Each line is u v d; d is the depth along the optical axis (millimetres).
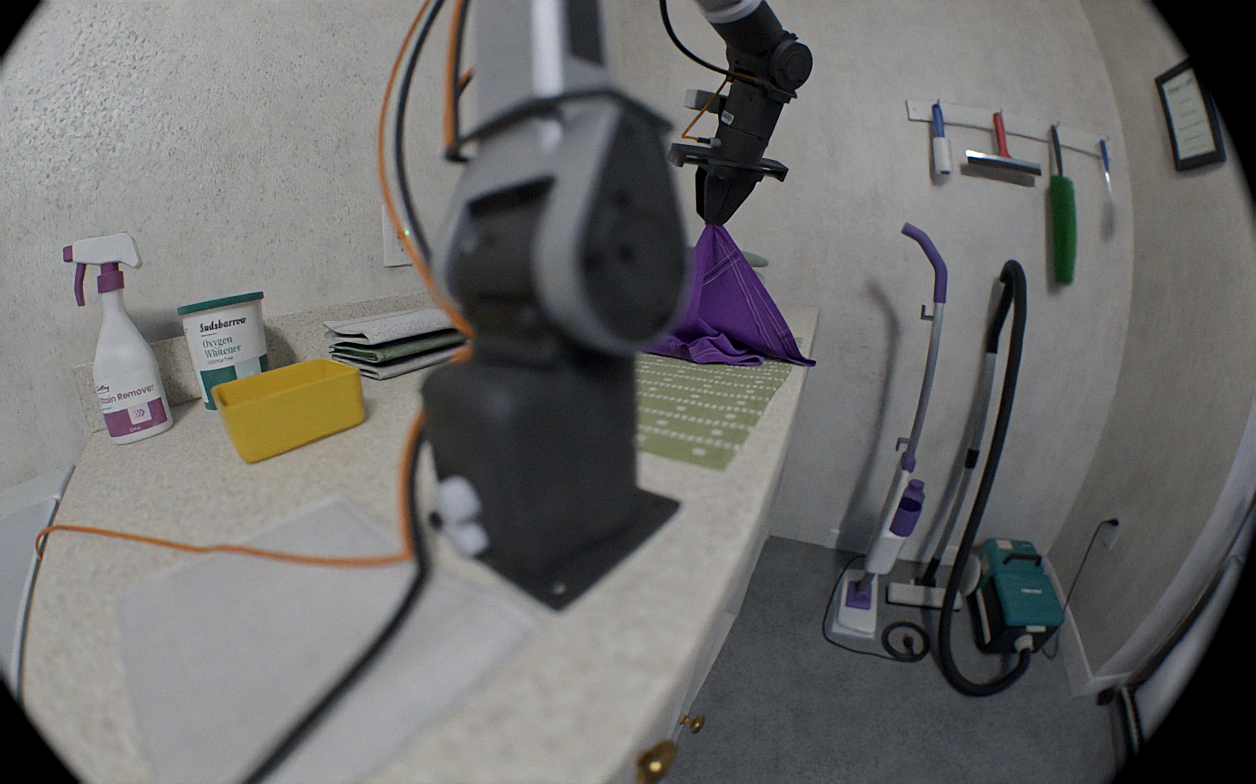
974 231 751
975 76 571
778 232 1079
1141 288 390
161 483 169
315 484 202
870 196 899
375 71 484
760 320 436
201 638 74
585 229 106
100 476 152
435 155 644
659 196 126
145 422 228
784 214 1053
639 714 83
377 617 110
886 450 1051
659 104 1135
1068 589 514
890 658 683
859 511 1136
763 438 261
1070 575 534
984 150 652
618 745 72
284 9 299
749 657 819
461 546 136
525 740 73
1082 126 398
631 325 126
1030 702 321
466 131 688
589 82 117
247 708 56
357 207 542
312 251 494
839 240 989
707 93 355
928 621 761
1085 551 506
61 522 87
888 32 665
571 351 133
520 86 114
